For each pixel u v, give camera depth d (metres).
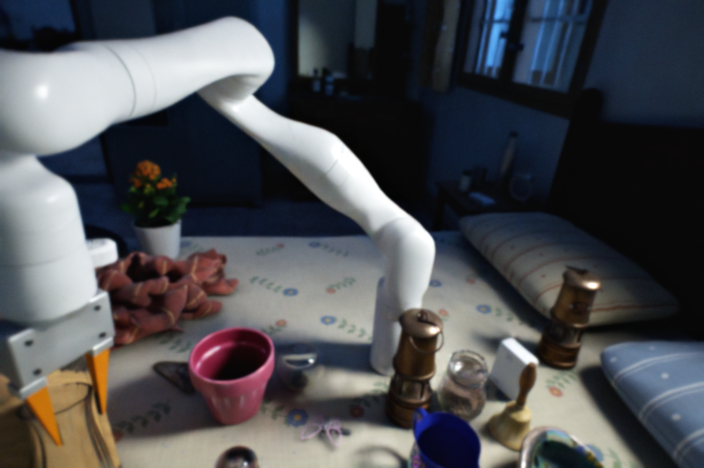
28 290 0.331
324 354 0.903
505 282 1.223
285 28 2.919
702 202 1.069
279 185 3.390
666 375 0.754
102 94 0.338
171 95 0.423
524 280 1.088
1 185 0.311
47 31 8.386
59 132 0.297
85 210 2.722
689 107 1.148
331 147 0.628
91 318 0.402
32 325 0.353
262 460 0.672
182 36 0.447
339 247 1.385
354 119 2.840
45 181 0.331
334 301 1.099
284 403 0.777
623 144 1.291
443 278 1.222
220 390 0.656
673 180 1.131
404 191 3.147
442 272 1.257
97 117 0.337
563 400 0.826
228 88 0.549
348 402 0.788
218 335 0.759
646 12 1.276
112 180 3.167
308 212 2.919
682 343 0.860
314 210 2.959
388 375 0.853
